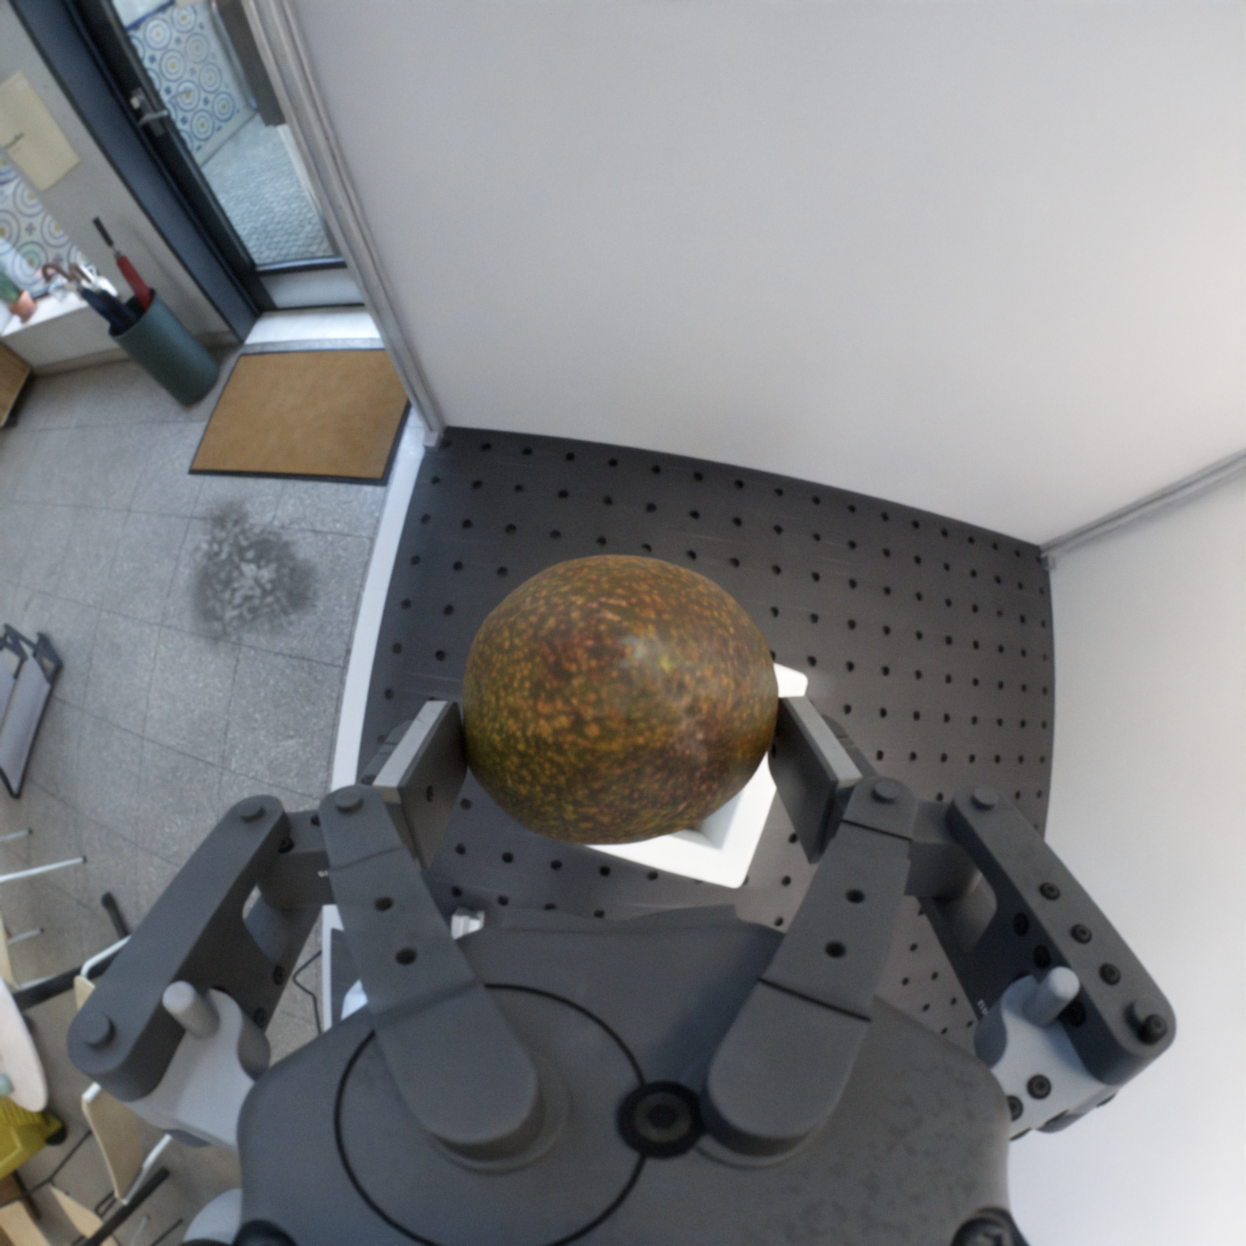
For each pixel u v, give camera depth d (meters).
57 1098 0.712
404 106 0.193
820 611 0.581
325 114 0.185
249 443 1.460
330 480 1.459
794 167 0.223
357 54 0.150
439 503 0.574
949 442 0.465
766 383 0.447
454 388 0.514
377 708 0.522
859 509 0.614
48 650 1.203
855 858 0.059
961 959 0.061
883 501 0.620
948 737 0.562
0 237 0.777
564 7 0.136
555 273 0.345
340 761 0.509
